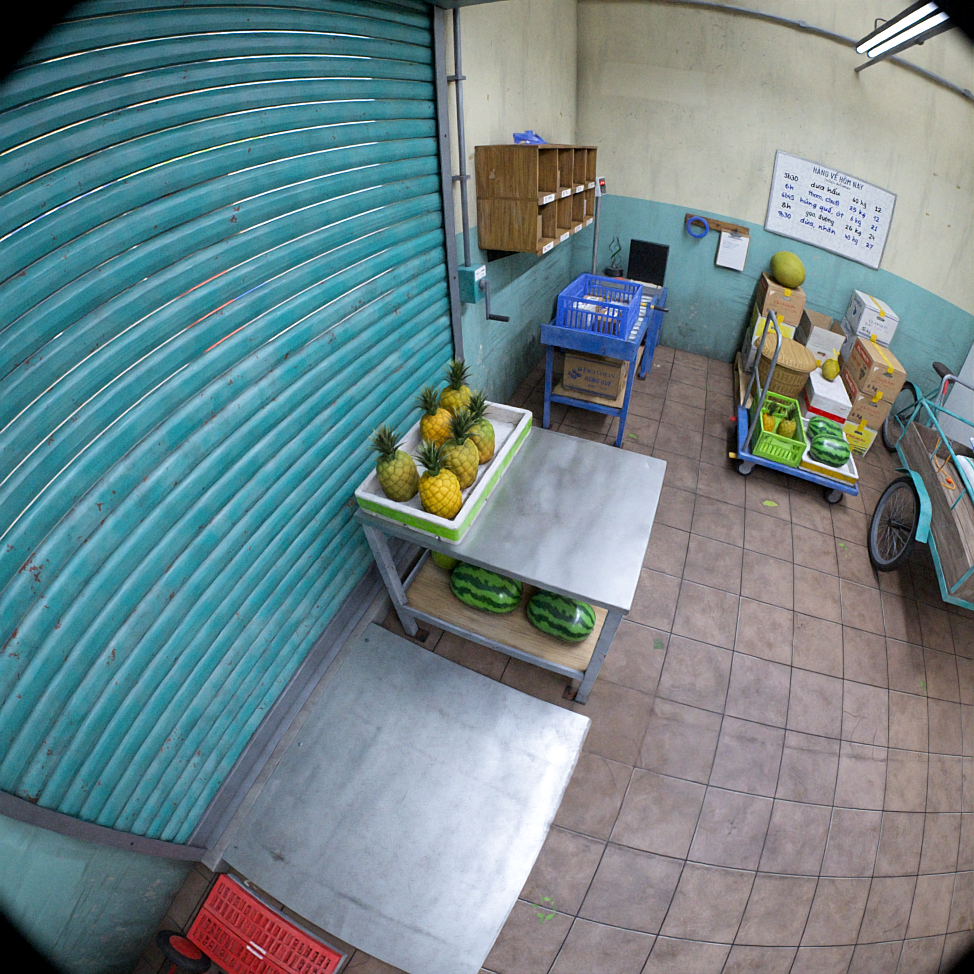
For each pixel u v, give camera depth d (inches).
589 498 49.61
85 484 23.80
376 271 49.92
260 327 36.93
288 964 29.17
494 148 60.42
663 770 52.89
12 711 16.69
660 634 68.77
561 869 43.89
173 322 27.76
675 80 78.75
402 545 77.84
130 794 28.53
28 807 15.36
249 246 31.88
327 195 37.67
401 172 46.19
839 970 22.84
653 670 64.34
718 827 45.55
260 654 48.47
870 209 77.21
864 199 76.32
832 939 27.43
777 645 65.09
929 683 53.49
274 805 45.75
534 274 106.45
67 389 20.45
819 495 90.06
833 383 97.35
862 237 84.23
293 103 27.94
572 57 80.75
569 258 130.73
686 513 87.39
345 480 57.87
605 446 55.99
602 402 97.52
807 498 89.48
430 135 47.94
